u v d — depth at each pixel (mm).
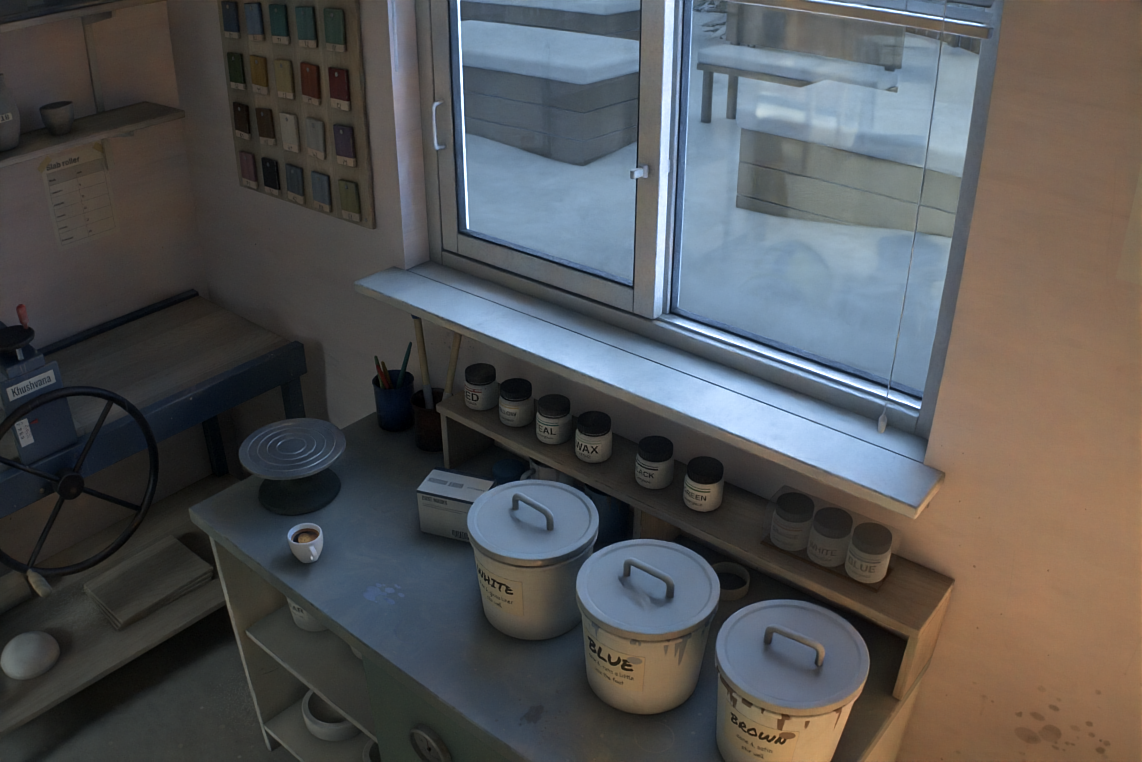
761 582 1730
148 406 2157
